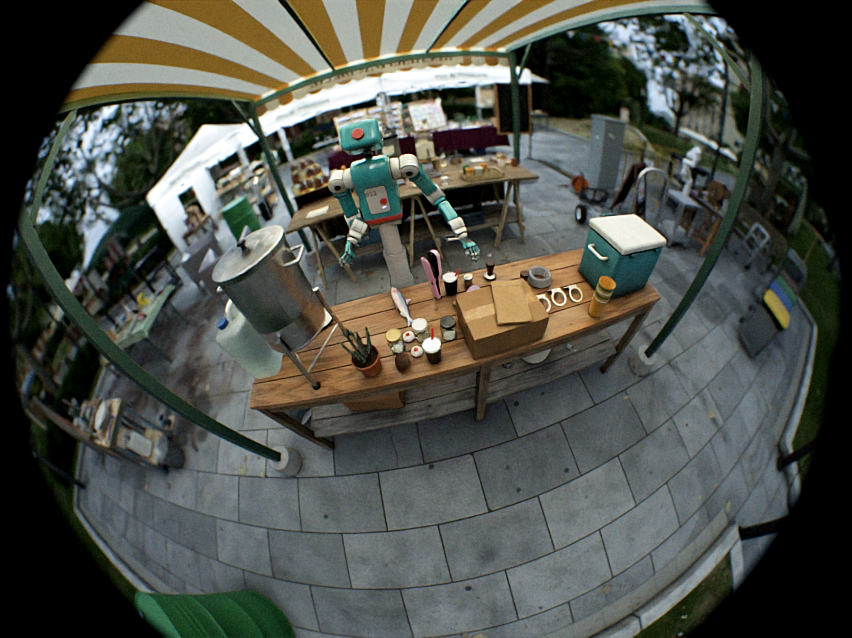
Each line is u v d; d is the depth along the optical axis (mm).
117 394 1972
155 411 1762
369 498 1263
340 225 2732
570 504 1038
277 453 1312
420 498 1241
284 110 3238
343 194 991
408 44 1406
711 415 1005
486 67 3360
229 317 820
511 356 984
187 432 1598
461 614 679
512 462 1306
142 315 1855
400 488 1296
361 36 1039
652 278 2056
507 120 2259
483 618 637
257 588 722
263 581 778
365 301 1241
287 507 1212
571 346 1426
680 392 1246
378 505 1229
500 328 857
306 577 861
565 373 1349
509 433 1435
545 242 2663
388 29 1007
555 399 1519
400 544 1047
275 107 1751
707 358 1313
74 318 245
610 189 3338
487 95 7920
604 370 1527
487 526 1066
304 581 837
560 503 1060
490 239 2819
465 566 911
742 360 1114
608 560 699
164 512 961
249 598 577
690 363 1356
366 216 1061
